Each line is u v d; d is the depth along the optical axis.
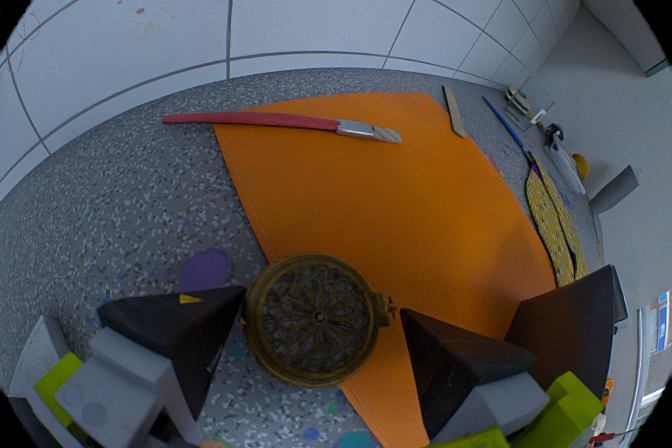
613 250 0.397
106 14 0.052
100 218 0.091
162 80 0.134
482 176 0.200
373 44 0.218
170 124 0.135
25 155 0.057
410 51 0.251
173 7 0.087
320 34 0.180
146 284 0.088
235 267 0.107
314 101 0.178
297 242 0.118
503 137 0.291
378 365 0.099
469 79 0.380
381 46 0.226
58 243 0.072
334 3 0.151
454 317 0.121
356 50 0.218
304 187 0.135
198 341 0.051
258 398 0.081
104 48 0.072
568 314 0.080
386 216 0.141
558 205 0.250
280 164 0.138
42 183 0.076
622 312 0.068
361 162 0.157
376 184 0.152
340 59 0.221
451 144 0.208
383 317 0.090
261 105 0.161
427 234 0.144
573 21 0.233
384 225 0.138
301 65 0.205
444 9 0.192
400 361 0.102
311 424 0.080
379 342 0.105
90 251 0.081
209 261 0.104
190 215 0.112
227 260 0.107
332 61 0.219
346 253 0.123
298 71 0.205
